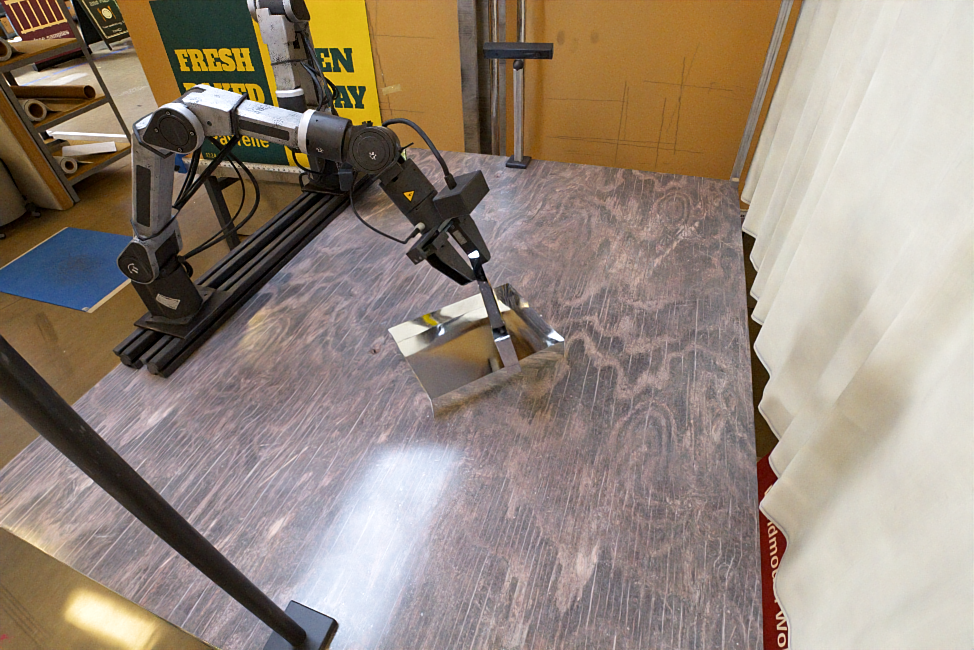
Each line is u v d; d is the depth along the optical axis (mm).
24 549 1389
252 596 405
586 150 1575
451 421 718
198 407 763
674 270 955
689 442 667
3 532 1431
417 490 638
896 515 347
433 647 502
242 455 692
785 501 546
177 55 1810
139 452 704
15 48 2916
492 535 588
